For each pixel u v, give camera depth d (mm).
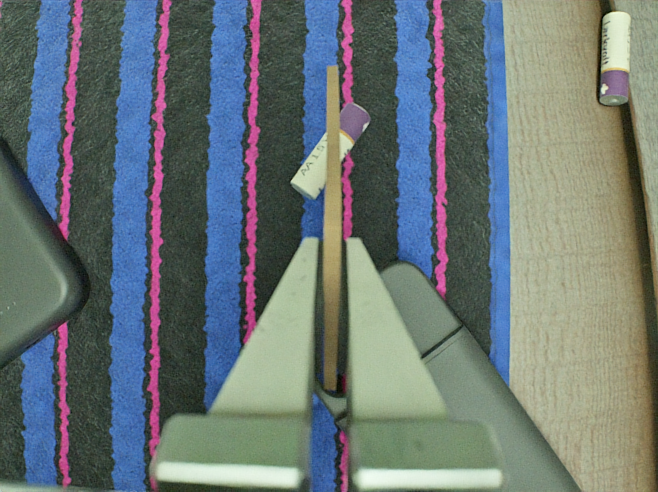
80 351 239
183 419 76
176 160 244
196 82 245
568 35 257
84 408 238
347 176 246
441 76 249
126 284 241
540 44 256
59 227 241
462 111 249
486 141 249
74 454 237
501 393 228
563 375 251
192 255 242
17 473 236
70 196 242
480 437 73
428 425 75
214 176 244
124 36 245
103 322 240
